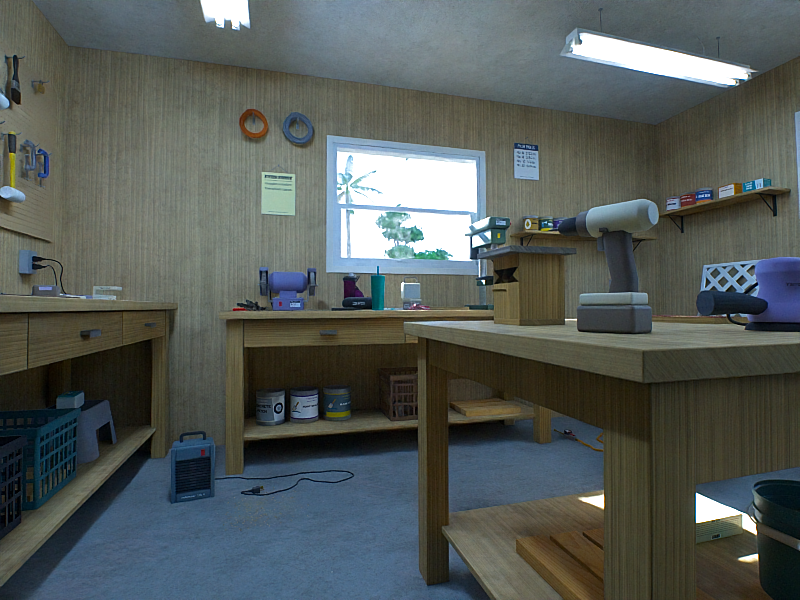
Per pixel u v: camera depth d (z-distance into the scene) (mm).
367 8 2271
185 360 2680
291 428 2463
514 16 2335
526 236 3269
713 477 578
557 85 3077
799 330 780
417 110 3145
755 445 601
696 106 3364
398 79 2996
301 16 2330
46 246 2350
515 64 2808
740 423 594
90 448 1927
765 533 975
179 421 2661
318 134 2945
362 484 2116
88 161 2566
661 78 2968
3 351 1013
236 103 2806
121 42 2533
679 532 541
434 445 1354
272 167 2857
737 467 590
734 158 3078
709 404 579
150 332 2212
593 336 713
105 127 2595
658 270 3700
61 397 1945
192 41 2538
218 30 2440
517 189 3349
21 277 2117
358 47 2619
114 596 1275
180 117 2712
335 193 2967
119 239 2600
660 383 539
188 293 2696
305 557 1491
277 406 2541
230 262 2769
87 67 2577
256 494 1985
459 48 2633
